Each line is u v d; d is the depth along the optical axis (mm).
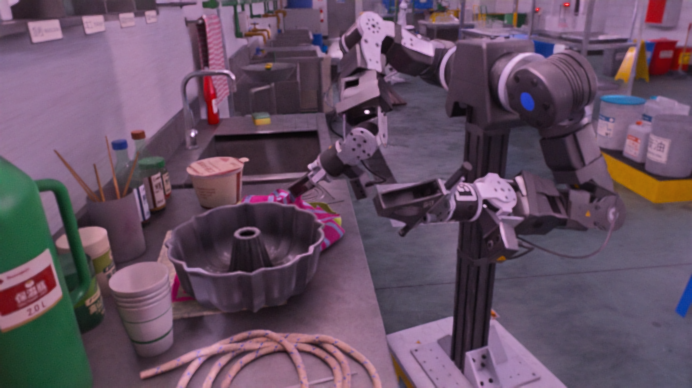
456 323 1119
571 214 728
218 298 708
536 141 4454
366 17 884
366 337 699
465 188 672
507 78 781
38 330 525
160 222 1082
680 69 7307
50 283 534
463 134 4740
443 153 4195
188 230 841
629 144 3475
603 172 763
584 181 747
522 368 1129
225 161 1164
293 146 1823
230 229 911
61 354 556
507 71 782
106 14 791
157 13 1073
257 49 4026
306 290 815
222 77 2214
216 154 1805
